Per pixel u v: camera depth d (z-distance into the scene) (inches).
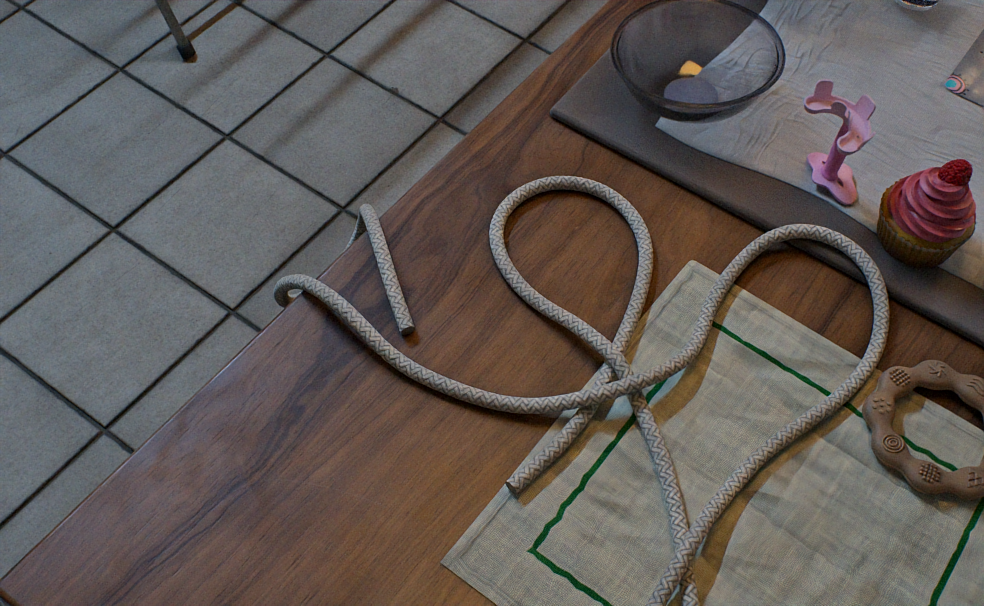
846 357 30.92
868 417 29.39
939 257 31.88
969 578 27.41
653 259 32.65
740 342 31.07
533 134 35.27
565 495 28.21
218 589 26.54
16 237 69.83
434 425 29.26
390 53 80.46
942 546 27.86
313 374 29.99
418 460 28.67
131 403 63.62
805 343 31.14
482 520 27.76
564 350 30.74
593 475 28.56
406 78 79.09
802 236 32.62
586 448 28.99
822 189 33.92
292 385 29.77
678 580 26.41
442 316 31.22
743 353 30.87
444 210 33.38
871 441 29.13
